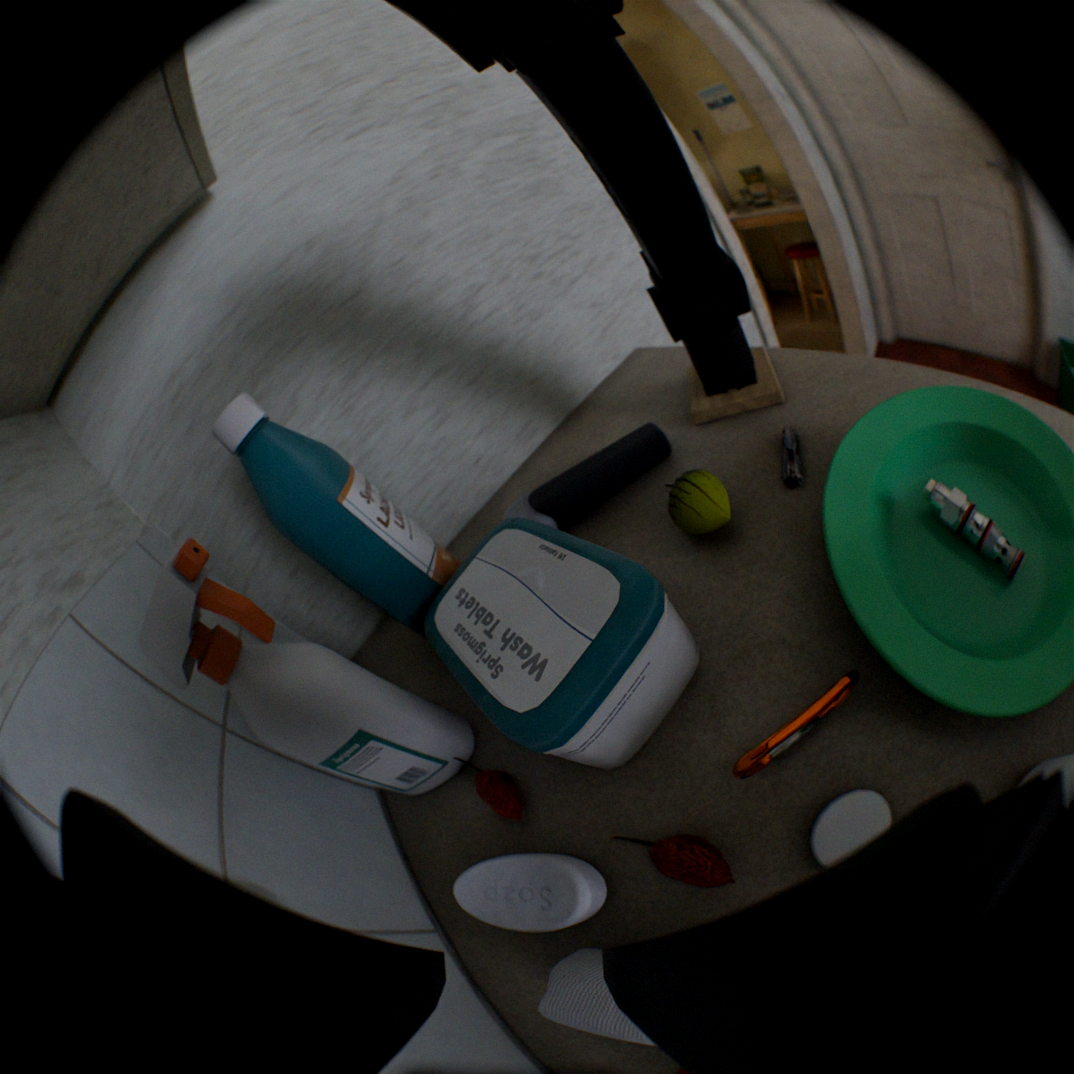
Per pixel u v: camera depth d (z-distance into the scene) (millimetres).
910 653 112
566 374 496
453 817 227
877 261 969
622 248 474
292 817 175
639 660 166
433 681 336
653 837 157
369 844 206
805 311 1679
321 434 365
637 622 163
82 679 92
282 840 149
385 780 226
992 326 635
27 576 76
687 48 758
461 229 361
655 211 176
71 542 140
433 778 243
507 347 444
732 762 163
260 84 123
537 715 158
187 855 80
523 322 443
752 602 216
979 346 777
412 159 292
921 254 759
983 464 134
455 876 190
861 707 135
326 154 239
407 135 273
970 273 578
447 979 112
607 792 190
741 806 143
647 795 176
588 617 177
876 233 882
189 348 251
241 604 161
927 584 139
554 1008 67
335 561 247
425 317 382
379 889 167
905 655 113
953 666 93
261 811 157
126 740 100
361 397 376
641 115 112
